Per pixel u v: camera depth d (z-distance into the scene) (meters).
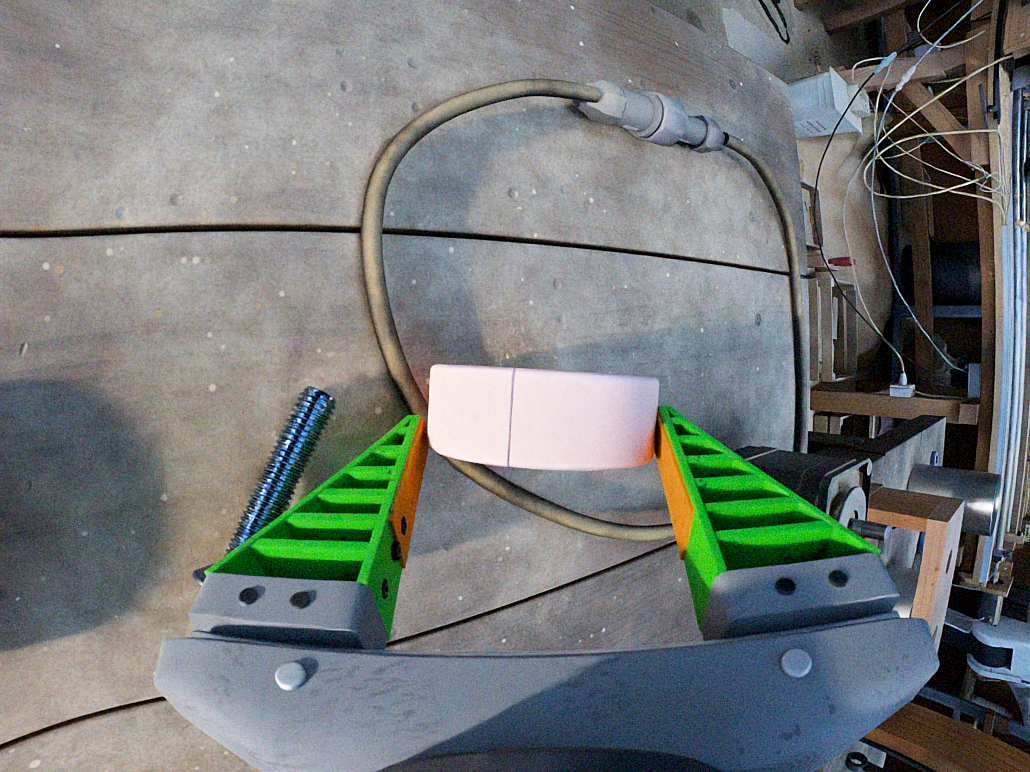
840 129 1.707
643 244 0.248
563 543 0.231
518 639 0.221
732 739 0.075
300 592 0.108
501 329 0.206
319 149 0.161
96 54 0.118
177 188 0.137
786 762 0.073
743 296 0.298
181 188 0.138
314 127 0.159
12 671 0.116
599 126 0.228
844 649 0.086
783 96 0.327
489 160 0.198
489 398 0.143
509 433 0.142
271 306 0.158
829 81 1.546
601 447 0.143
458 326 0.196
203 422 0.148
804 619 0.100
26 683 0.118
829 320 1.966
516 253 0.208
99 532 0.130
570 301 0.225
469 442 0.146
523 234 0.209
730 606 0.101
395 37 0.171
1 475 0.114
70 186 0.119
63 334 0.122
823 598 0.099
